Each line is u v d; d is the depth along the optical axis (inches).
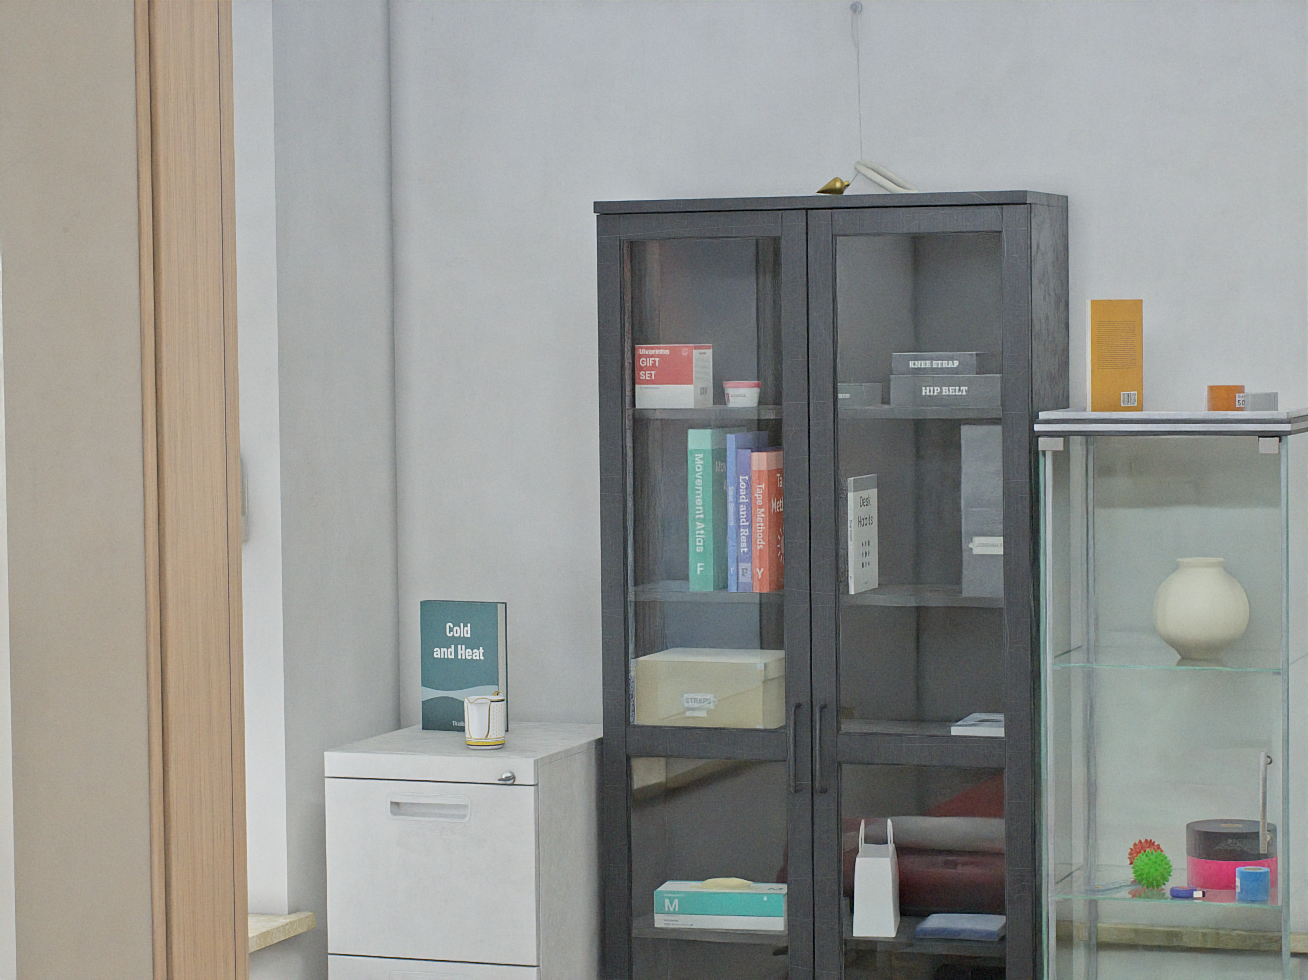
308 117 241.68
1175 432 217.98
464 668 245.12
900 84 240.66
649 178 247.76
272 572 238.31
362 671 250.66
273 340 237.39
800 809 233.10
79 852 65.84
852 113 242.03
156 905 68.58
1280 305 231.85
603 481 237.10
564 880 235.26
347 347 247.95
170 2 68.56
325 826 244.89
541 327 251.38
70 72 65.36
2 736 63.50
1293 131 230.96
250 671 239.31
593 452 250.39
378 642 253.27
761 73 244.31
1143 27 234.27
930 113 239.98
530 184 251.13
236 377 72.71
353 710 249.23
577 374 250.54
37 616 64.30
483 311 252.98
